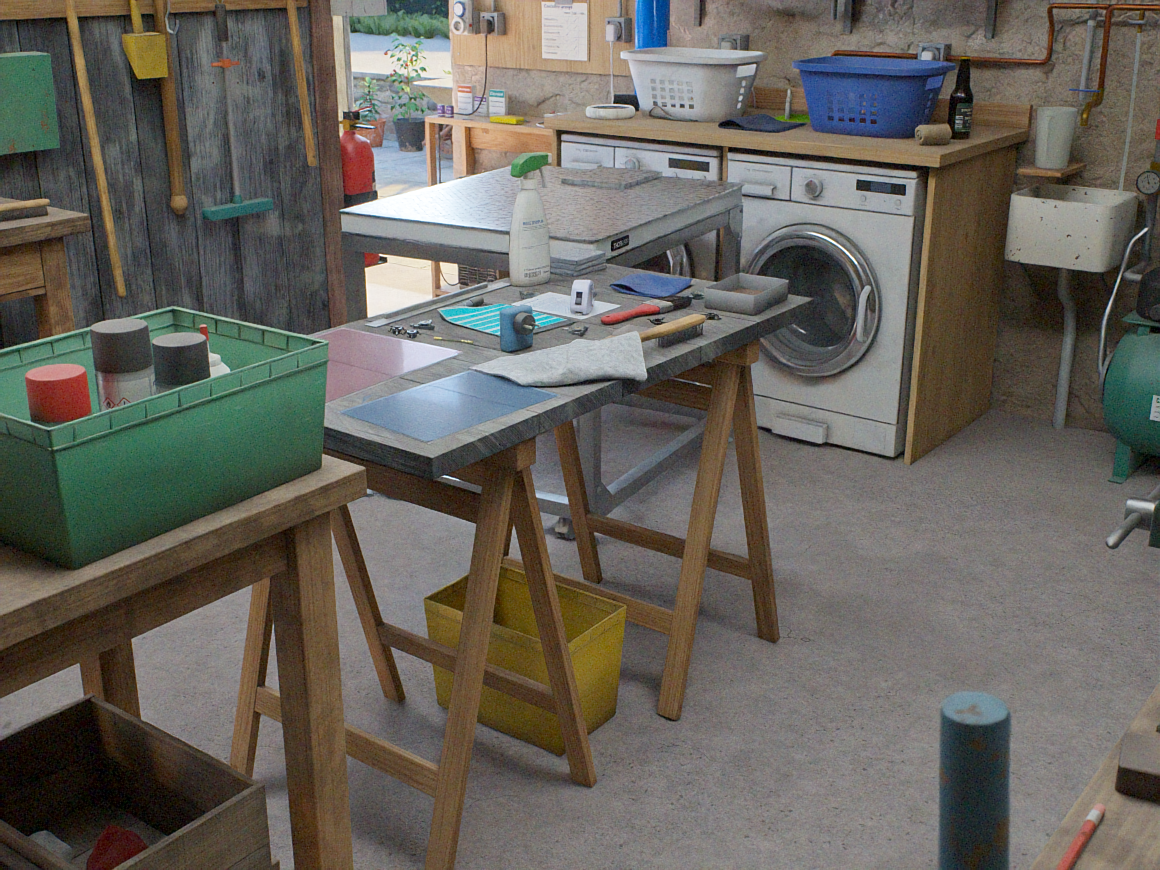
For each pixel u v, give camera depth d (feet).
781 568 10.877
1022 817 7.801
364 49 62.558
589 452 10.913
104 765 6.927
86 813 6.901
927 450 13.286
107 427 4.761
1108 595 10.439
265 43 13.185
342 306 14.689
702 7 15.351
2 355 5.451
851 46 14.399
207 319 5.976
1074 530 11.587
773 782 8.115
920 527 11.639
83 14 11.529
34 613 4.615
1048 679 9.253
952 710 1.829
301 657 5.817
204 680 9.230
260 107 13.291
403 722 8.734
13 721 8.751
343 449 6.457
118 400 4.943
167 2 11.068
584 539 10.406
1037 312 13.961
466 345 7.784
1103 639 9.784
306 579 5.711
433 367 7.382
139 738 6.637
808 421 13.487
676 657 8.705
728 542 11.345
